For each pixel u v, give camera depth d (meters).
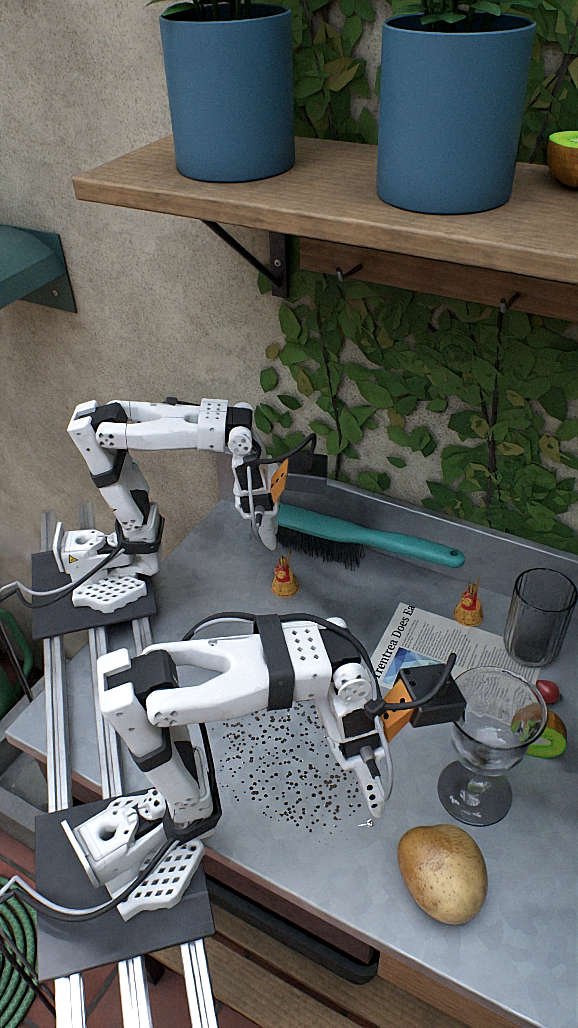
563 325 0.704
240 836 0.709
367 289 0.782
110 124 0.822
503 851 0.688
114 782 0.733
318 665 0.533
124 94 0.790
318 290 0.810
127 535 0.855
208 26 0.541
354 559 0.986
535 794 0.729
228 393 0.980
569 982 0.603
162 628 0.908
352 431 0.908
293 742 0.784
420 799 0.730
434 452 0.873
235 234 0.828
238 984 1.164
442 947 0.628
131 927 0.624
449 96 0.490
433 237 0.520
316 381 0.890
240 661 0.537
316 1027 1.116
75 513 1.350
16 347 1.145
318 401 0.907
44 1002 0.784
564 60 0.574
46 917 0.632
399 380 0.830
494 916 0.645
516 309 0.704
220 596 0.945
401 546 0.903
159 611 0.929
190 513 1.178
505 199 0.552
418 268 0.729
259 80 0.570
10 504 1.450
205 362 0.967
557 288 0.673
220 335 0.927
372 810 0.618
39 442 1.270
